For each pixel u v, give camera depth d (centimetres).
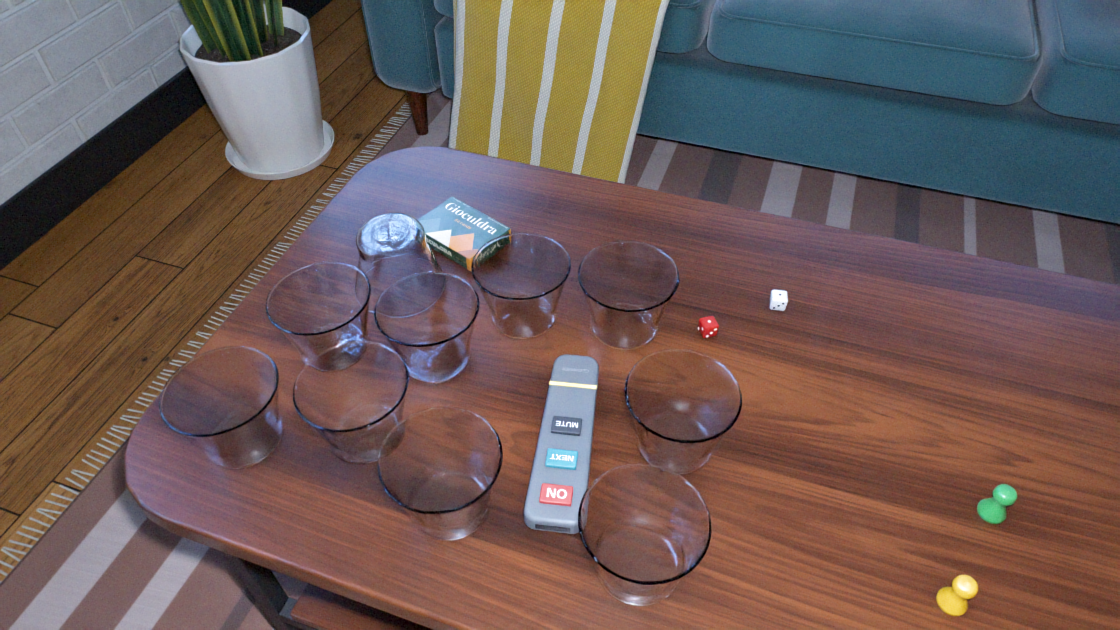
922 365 73.3
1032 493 63.8
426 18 147.7
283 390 72.0
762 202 157.1
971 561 59.8
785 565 59.8
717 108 139.9
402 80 157.5
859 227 151.5
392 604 58.3
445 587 58.8
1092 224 151.4
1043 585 58.5
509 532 61.9
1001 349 74.6
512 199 91.3
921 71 120.3
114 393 125.9
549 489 61.9
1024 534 61.3
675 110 143.1
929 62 118.9
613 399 70.9
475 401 70.9
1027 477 64.9
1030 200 132.1
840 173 163.6
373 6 147.2
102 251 149.8
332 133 173.0
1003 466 65.6
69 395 125.7
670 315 78.1
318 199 159.8
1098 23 117.4
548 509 61.2
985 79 117.9
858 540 61.1
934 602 57.7
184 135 177.0
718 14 127.7
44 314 138.3
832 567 59.6
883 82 123.5
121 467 115.5
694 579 59.1
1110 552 60.2
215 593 102.0
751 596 58.1
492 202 90.9
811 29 122.5
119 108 164.2
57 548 106.6
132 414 122.9
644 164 166.5
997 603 57.6
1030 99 127.5
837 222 152.6
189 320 136.9
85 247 150.6
